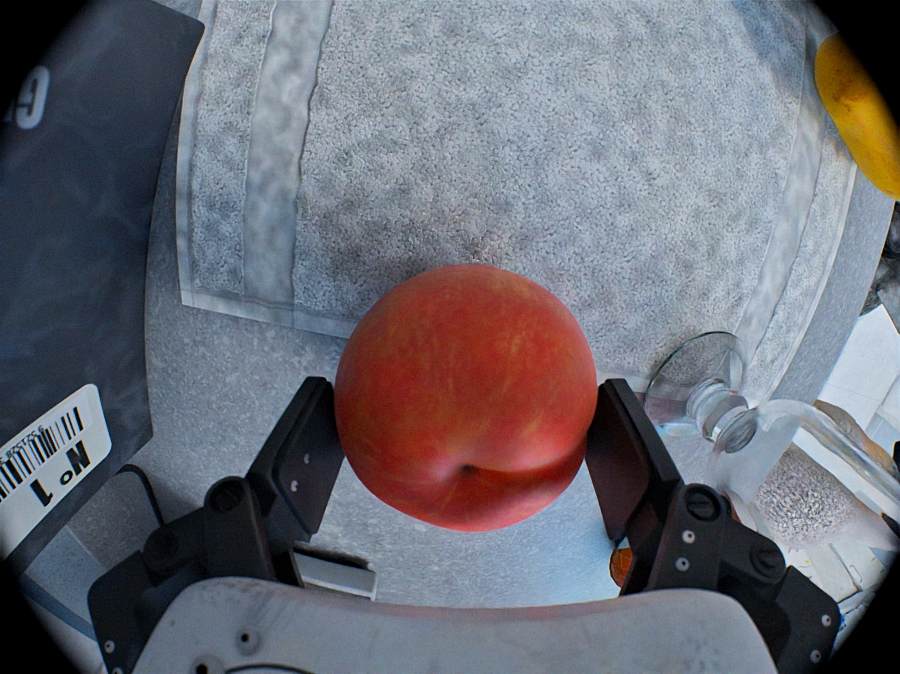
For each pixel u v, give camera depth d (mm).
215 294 134
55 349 82
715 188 104
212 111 98
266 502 64
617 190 110
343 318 137
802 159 91
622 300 129
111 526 224
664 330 134
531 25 85
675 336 135
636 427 71
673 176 104
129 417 151
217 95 95
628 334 136
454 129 104
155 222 122
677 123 95
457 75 95
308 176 112
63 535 163
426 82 97
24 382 67
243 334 147
